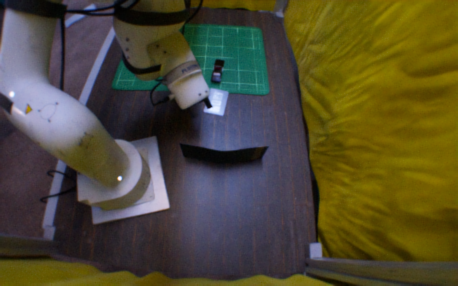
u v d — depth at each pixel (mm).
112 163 336
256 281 356
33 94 235
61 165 490
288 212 468
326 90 463
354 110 347
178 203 468
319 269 356
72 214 437
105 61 645
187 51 417
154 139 524
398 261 220
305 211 470
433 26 179
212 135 545
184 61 410
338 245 362
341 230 359
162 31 336
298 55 655
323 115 481
